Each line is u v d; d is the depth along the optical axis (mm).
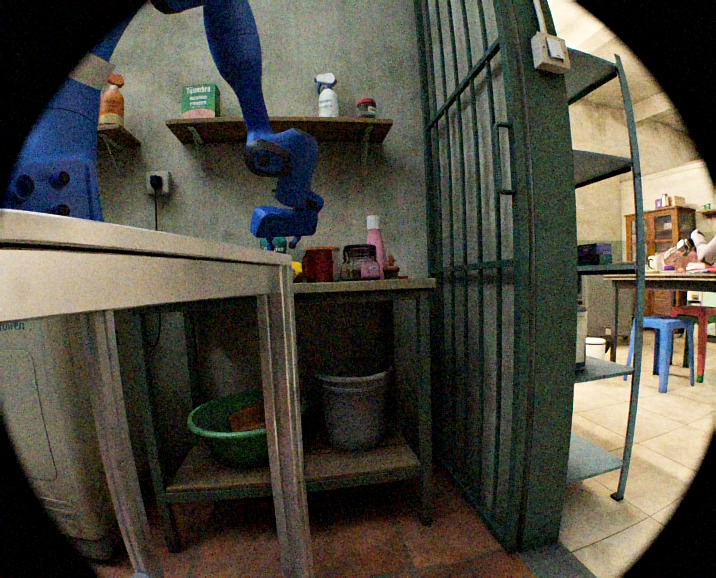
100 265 179
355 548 878
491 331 948
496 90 822
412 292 890
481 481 1030
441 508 1032
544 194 729
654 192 3835
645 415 1539
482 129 914
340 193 1274
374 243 1068
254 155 738
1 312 121
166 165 1159
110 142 1050
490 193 907
